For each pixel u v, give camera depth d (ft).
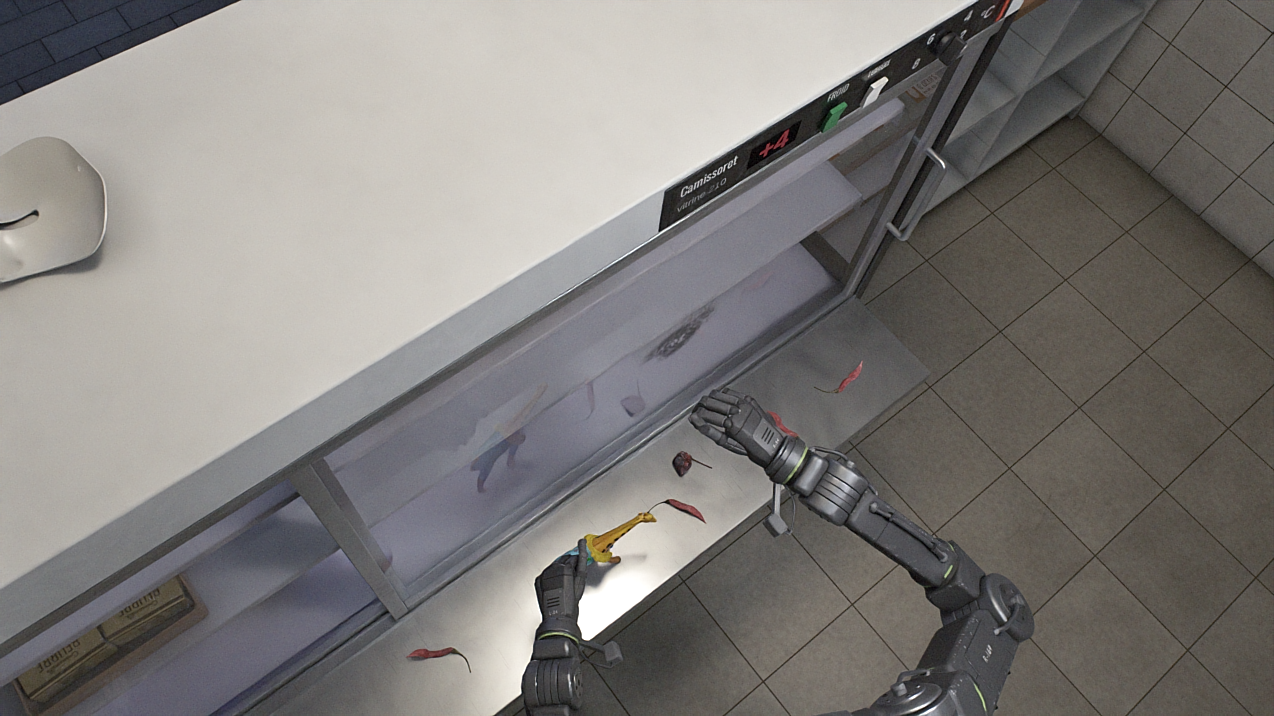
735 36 3.503
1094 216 9.703
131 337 2.781
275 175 3.077
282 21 3.380
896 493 8.175
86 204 2.919
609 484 5.489
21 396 2.675
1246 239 9.510
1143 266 9.459
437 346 2.984
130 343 2.772
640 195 3.144
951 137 8.063
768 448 3.891
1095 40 8.718
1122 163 10.053
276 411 2.709
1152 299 9.285
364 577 4.198
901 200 5.217
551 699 4.072
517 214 3.075
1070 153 10.066
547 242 3.034
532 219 3.070
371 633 4.994
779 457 3.886
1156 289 9.343
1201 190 9.617
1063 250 9.479
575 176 3.161
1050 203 9.740
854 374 5.880
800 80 3.426
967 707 3.372
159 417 2.676
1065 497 8.269
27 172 2.955
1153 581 7.978
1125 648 7.703
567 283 3.248
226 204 3.014
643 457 5.579
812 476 3.869
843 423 5.771
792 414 5.774
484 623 5.084
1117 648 7.699
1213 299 9.337
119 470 2.598
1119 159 10.076
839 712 2.658
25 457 2.597
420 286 2.928
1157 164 9.861
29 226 2.902
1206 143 9.301
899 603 7.741
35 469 2.583
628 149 3.228
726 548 7.848
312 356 2.795
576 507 5.412
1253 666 7.710
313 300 2.879
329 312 2.865
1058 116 9.851
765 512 8.013
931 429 8.476
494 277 2.961
